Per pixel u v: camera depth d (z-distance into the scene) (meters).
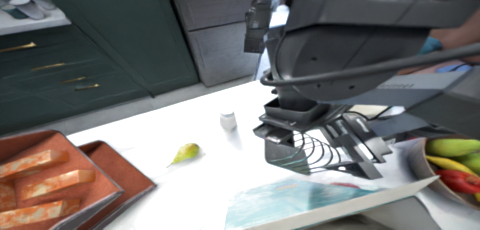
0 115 1.115
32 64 0.894
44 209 0.210
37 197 0.229
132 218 0.326
